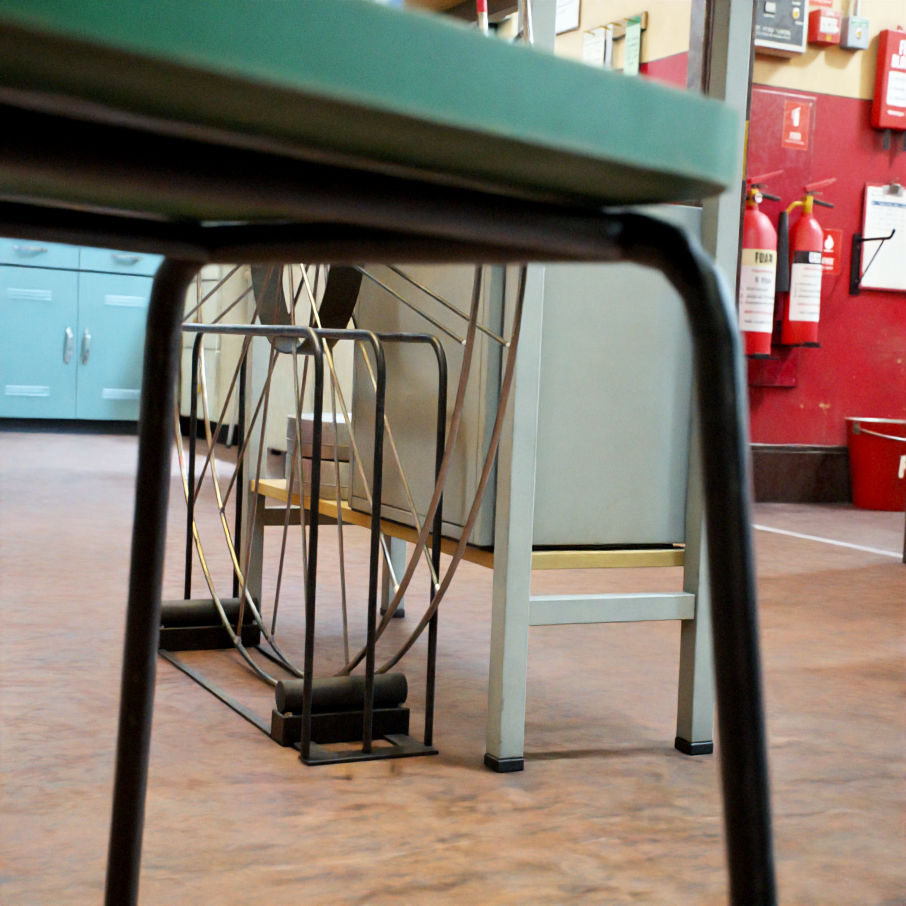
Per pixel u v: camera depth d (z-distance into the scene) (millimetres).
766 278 4486
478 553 1576
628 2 4495
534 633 2297
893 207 4930
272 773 1481
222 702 1761
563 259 591
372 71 382
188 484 2128
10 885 1160
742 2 1593
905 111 4881
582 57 4725
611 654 2167
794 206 4642
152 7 332
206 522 3487
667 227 555
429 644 1580
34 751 1525
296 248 696
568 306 1568
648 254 558
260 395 2237
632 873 1250
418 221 482
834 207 4834
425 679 1936
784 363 4773
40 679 1838
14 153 374
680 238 551
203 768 1488
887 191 4911
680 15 4255
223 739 1599
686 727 1641
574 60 442
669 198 534
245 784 1441
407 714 1644
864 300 4920
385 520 1761
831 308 4859
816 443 4872
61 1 315
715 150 501
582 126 447
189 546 2131
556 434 1573
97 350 6312
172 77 345
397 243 648
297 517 2283
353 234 668
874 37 4855
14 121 373
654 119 474
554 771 1540
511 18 5147
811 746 1706
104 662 1947
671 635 2345
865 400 4953
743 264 4477
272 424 4669
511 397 1505
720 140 505
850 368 4914
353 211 460
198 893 1157
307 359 1889
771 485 4776
